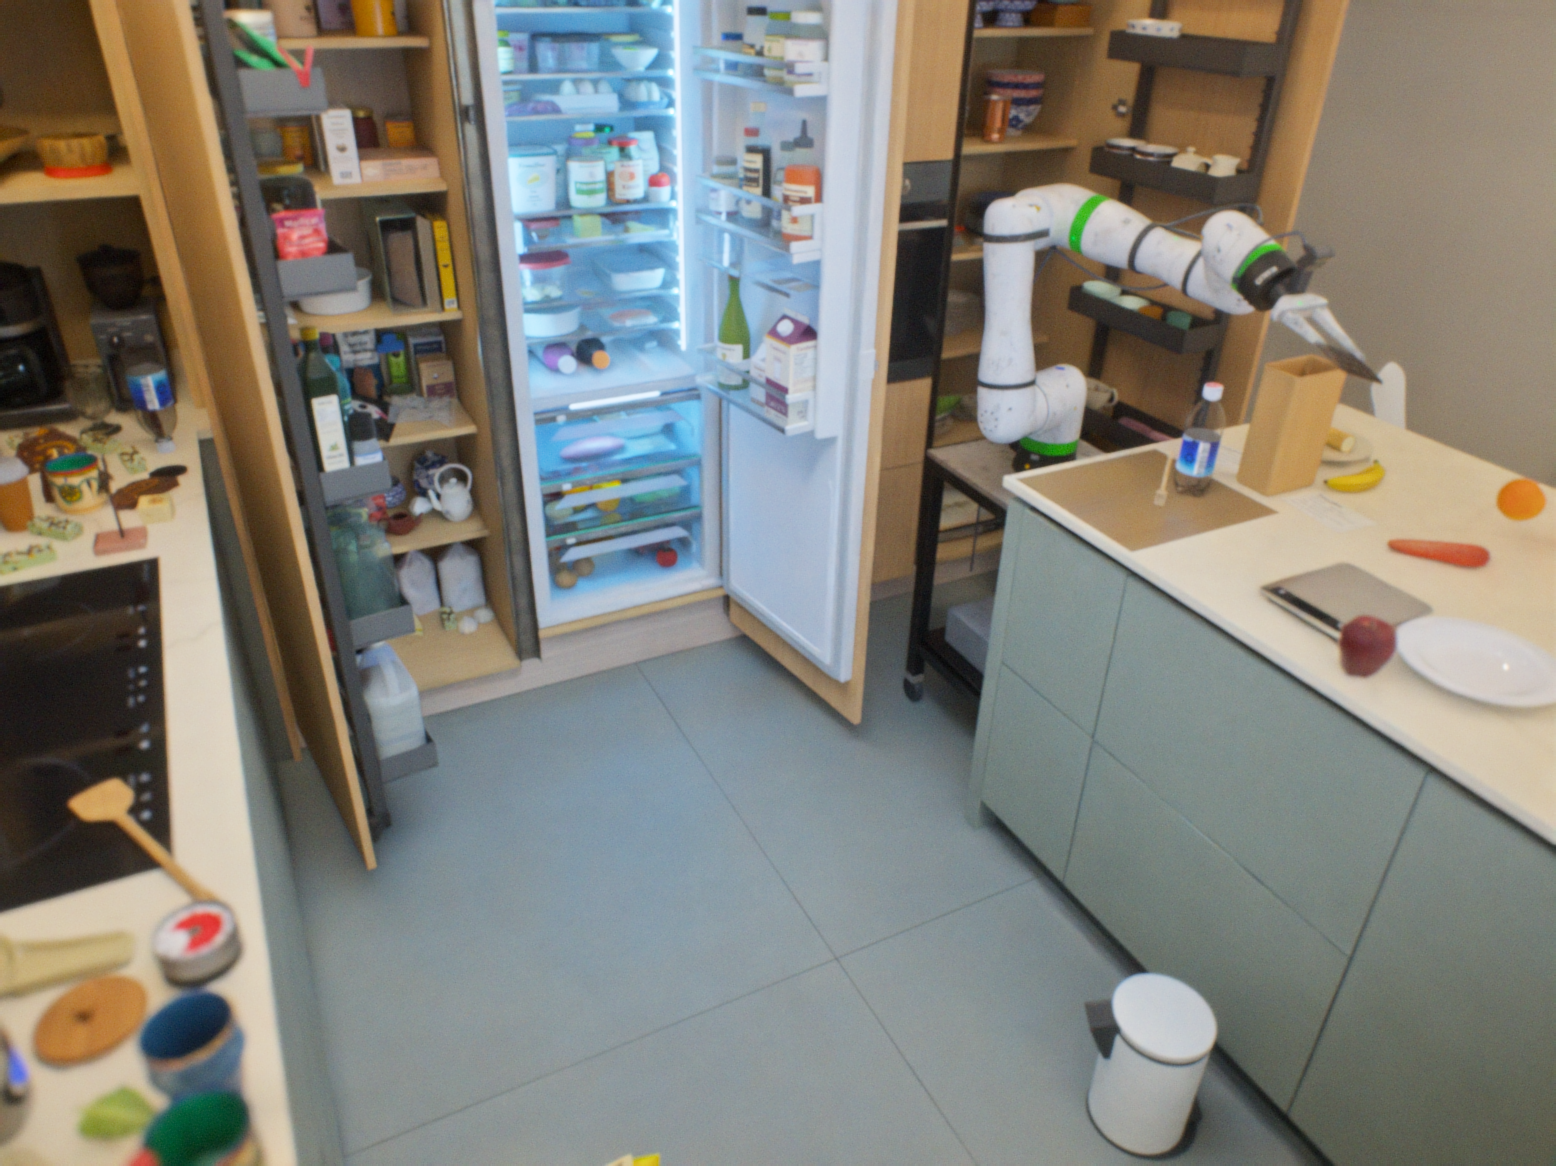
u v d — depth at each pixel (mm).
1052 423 2491
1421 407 4062
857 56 2089
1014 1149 1962
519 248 2688
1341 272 4236
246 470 2258
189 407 2465
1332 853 1711
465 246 2524
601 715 3021
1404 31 3831
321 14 2518
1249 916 1900
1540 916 1431
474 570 3179
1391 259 4046
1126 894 2190
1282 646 1720
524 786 2764
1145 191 3116
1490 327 3780
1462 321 3861
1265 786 1805
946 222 2909
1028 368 2378
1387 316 4106
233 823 1332
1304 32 2592
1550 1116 1477
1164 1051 1826
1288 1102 1909
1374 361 4191
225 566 2533
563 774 2807
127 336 2370
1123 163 2932
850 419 2433
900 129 2129
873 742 2946
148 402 2174
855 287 2294
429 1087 2042
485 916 2398
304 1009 1735
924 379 3186
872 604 3555
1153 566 1932
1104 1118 1971
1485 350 3812
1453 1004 1574
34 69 2417
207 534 1957
